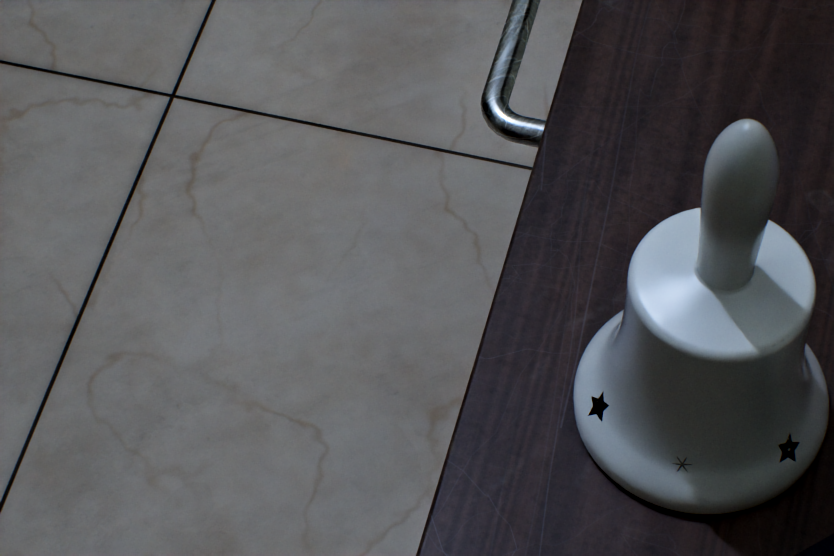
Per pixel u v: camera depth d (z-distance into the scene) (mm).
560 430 672
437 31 1991
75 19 2002
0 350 1798
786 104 744
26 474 1732
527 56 1974
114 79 1961
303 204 1882
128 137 1924
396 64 1969
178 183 1895
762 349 611
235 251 1854
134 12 2006
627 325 634
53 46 1984
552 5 2009
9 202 1884
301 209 1879
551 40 1985
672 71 752
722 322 614
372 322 1813
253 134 1925
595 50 758
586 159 731
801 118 741
